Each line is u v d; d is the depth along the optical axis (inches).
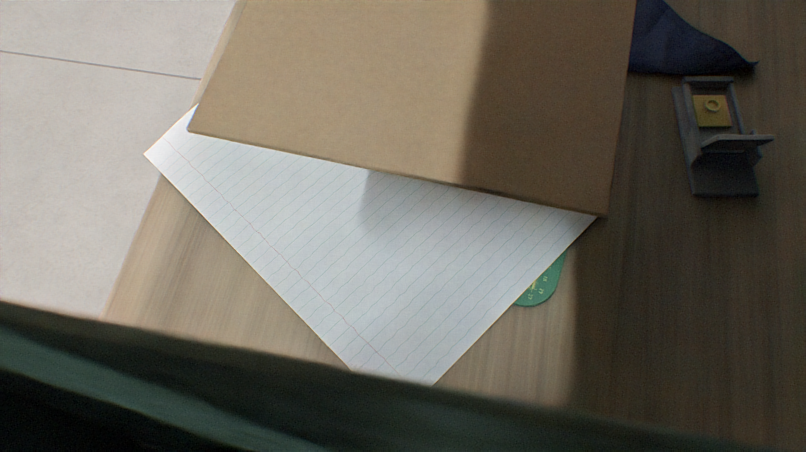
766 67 20.94
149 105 30.93
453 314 17.44
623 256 18.11
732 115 19.85
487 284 17.71
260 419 7.65
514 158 13.01
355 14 14.90
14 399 11.22
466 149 13.14
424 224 18.60
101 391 8.42
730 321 17.17
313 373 4.97
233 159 19.82
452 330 17.26
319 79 14.07
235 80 14.14
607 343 17.01
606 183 12.68
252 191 19.28
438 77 13.99
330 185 19.29
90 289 26.73
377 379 4.94
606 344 17.00
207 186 19.41
